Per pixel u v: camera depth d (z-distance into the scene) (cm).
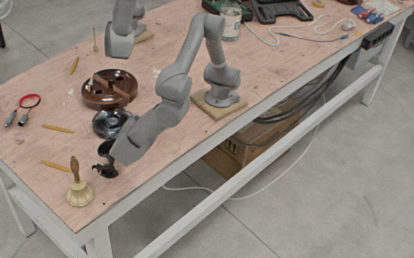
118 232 217.3
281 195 235.5
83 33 310.7
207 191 233.7
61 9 331.6
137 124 110.7
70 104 145.4
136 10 157.6
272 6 184.0
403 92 297.8
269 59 166.1
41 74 154.2
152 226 220.2
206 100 145.6
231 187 189.9
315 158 252.1
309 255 216.6
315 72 172.5
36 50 297.4
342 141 261.9
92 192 124.4
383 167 253.0
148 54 163.0
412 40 323.6
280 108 220.6
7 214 219.4
